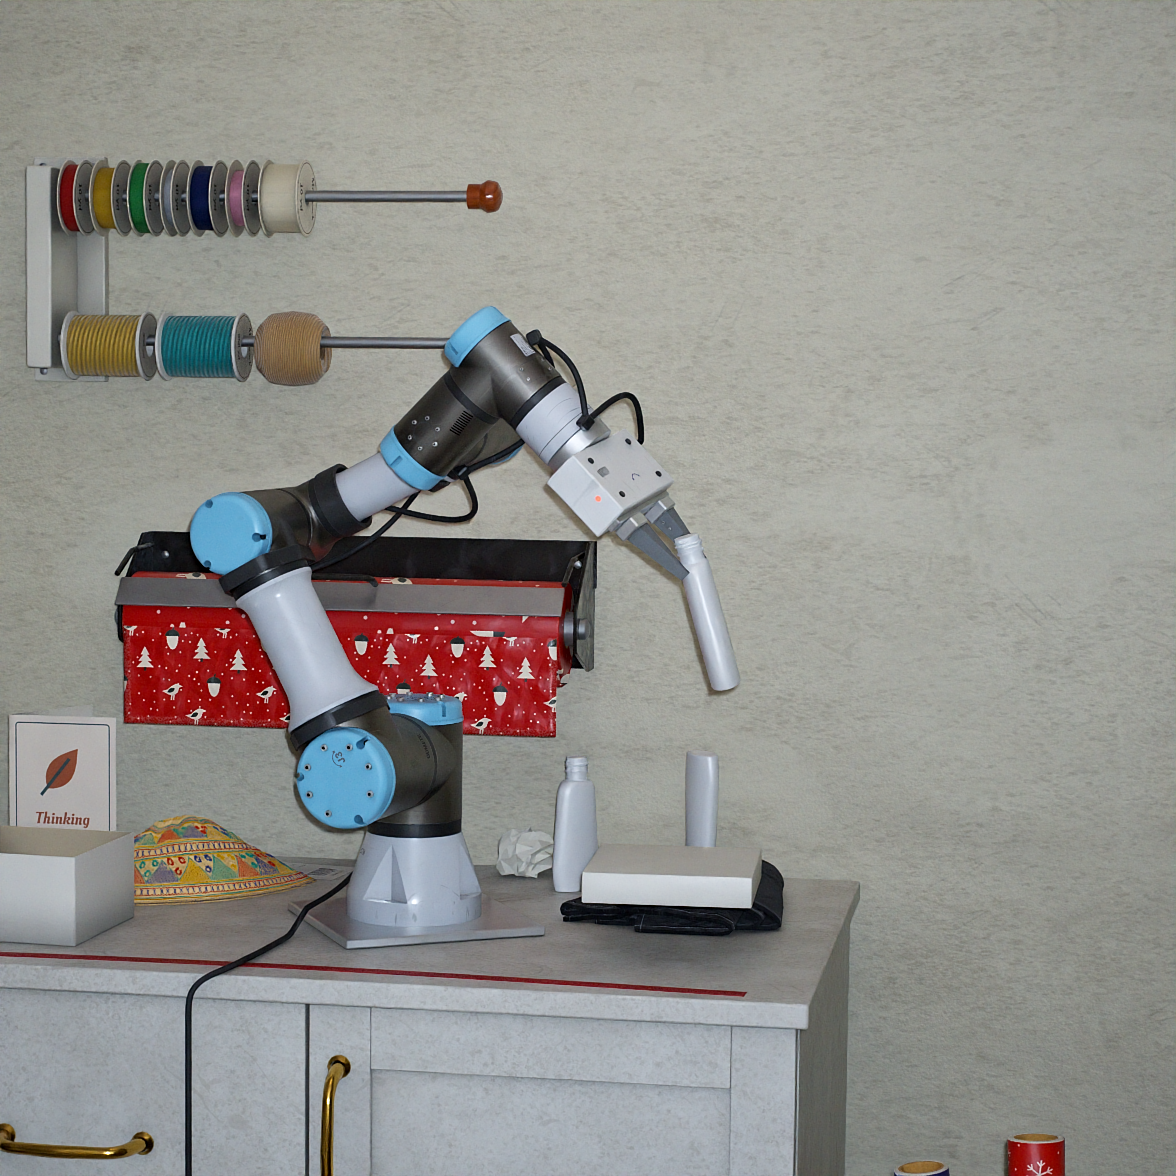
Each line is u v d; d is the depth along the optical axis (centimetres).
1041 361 284.3
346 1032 242.0
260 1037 243.3
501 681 282.9
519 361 241.4
